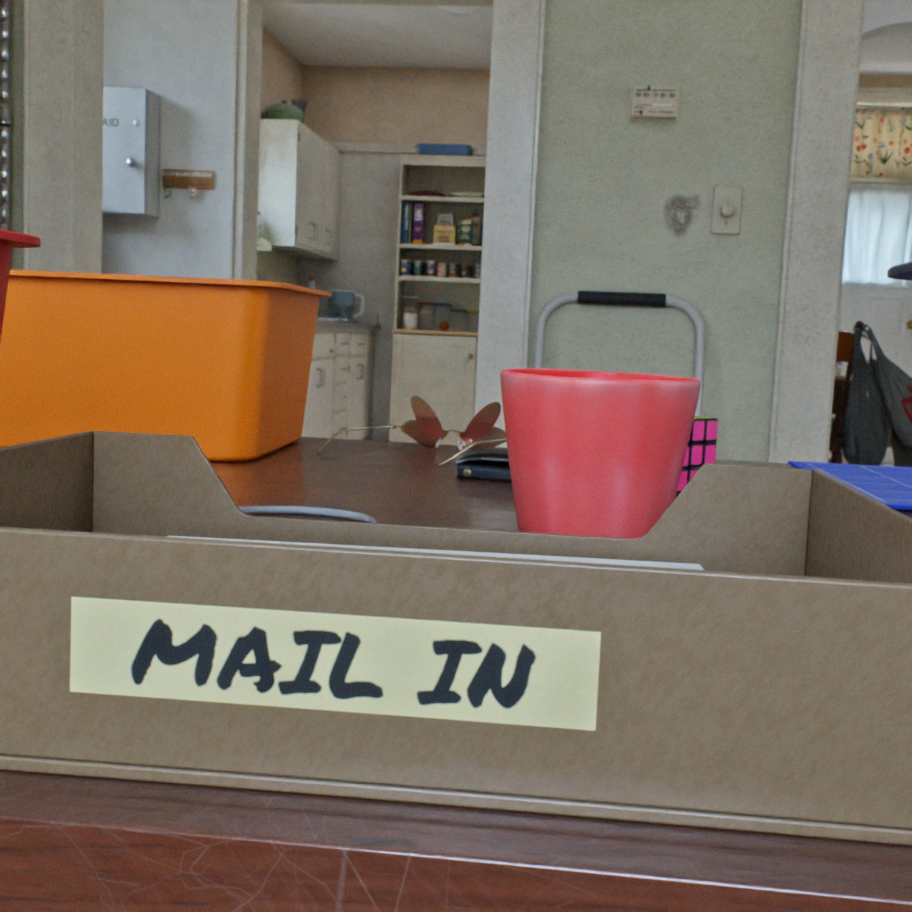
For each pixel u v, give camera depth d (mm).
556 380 584
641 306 2880
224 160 4487
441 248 8151
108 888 268
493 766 282
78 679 290
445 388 8216
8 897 271
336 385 7218
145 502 547
